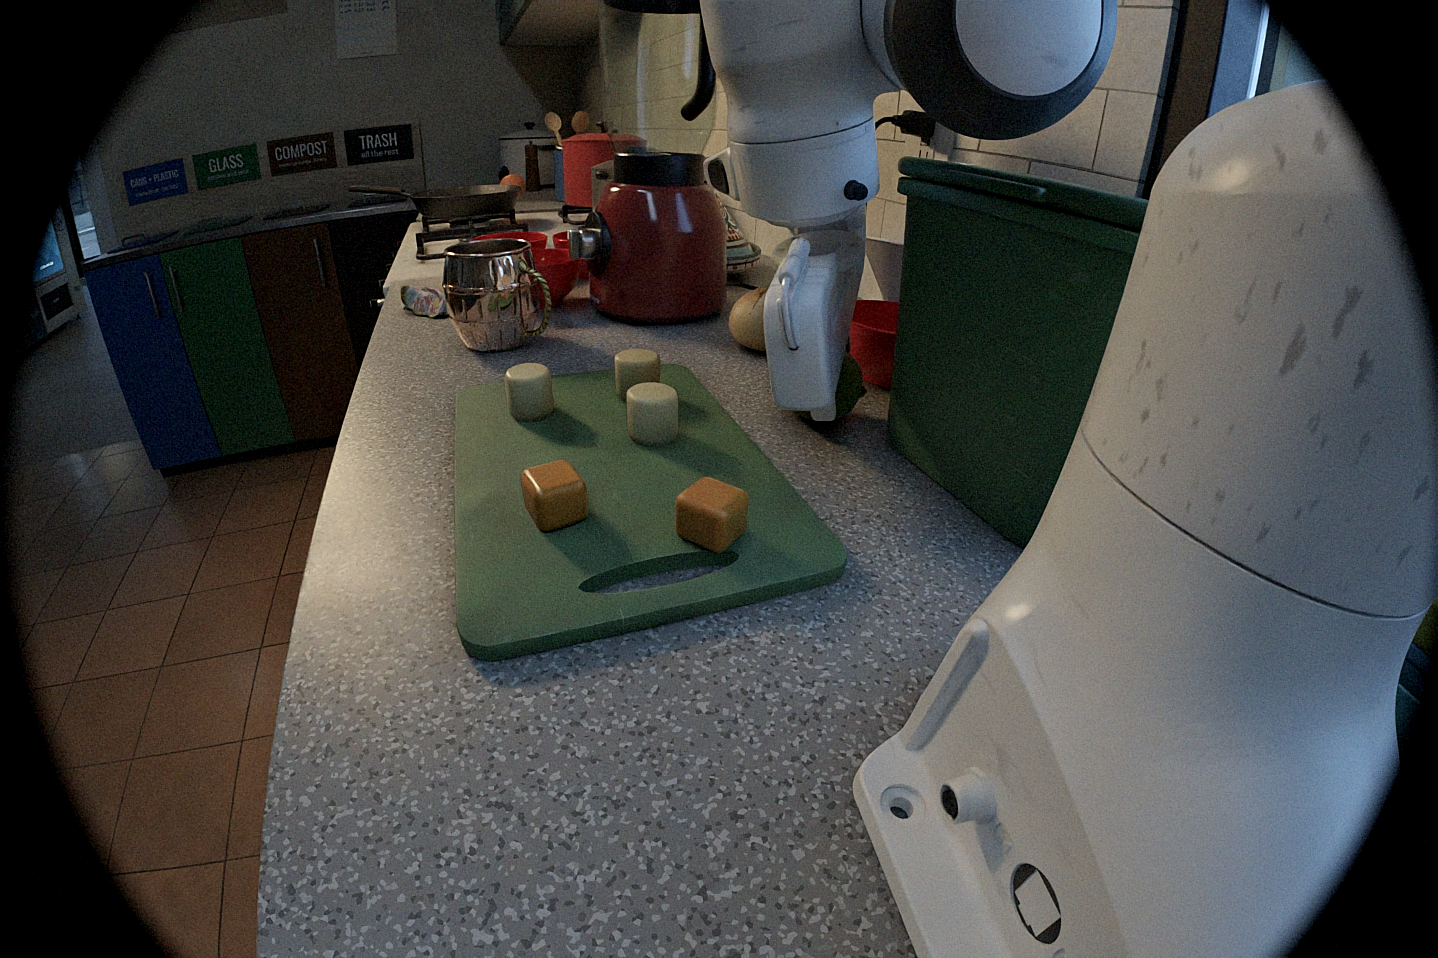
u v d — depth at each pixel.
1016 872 0.149
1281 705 0.101
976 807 0.161
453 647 0.255
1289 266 0.082
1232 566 0.104
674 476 0.367
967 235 0.314
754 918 0.168
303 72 1.756
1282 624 0.099
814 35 0.256
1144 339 0.119
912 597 0.300
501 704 0.232
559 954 0.154
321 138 1.898
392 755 0.206
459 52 1.965
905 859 0.176
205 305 1.685
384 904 0.159
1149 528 0.120
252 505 1.820
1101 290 0.247
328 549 0.305
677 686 0.246
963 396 0.352
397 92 1.952
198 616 1.369
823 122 0.287
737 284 0.777
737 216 1.124
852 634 0.277
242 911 0.790
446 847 0.179
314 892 0.157
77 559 1.480
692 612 0.278
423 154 2.121
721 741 0.225
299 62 1.730
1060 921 0.128
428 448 0.404
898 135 0.677
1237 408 0.097
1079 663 0.138
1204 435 0.105
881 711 0.239
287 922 0.146
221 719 1.120
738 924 0.166
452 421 0.440
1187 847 0.103
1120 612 0.128
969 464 0.361
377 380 0.504
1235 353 0.095
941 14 0.189
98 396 2.578
